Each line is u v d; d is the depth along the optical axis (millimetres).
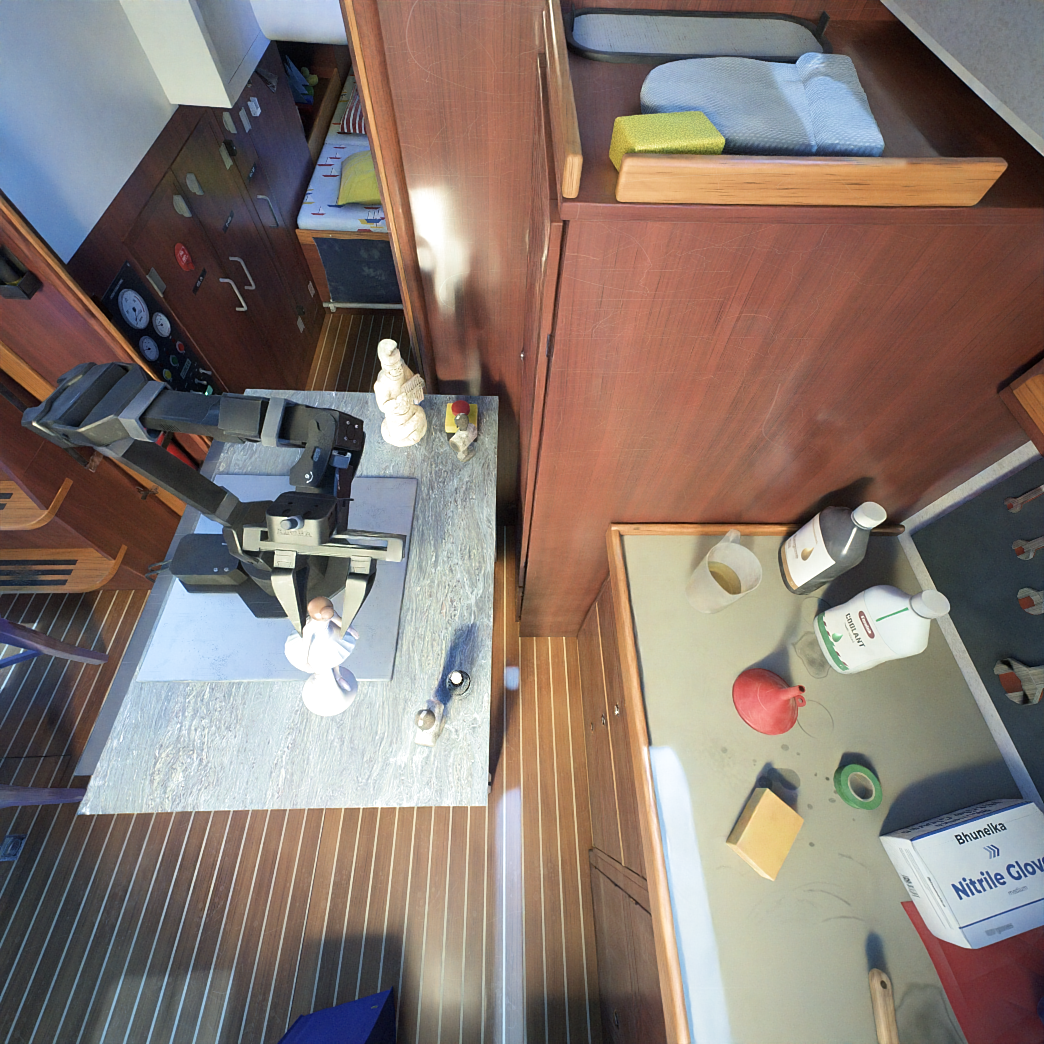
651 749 797
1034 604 756
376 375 2365
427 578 916
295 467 462
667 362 615
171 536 1805
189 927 1327
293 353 2173
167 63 1329
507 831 1455
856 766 781
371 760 761
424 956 1312
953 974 678
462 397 1149
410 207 889
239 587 875
